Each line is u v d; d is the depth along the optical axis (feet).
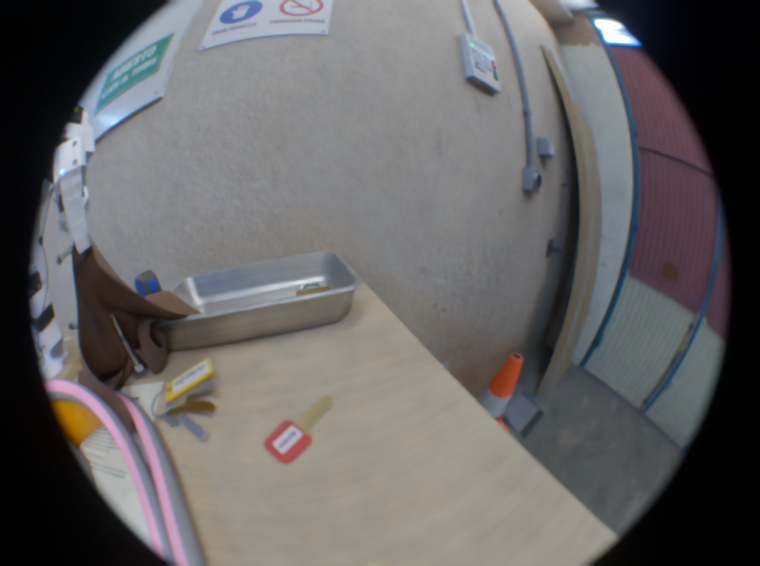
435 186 1.255
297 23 0.428
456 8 0.551
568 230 2.627
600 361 2.615
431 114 1.032
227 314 0.424
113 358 0.179
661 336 1.078
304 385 0.401
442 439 0.283
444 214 1.367
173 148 0.518
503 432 0.270
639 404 1.207
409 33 0.678
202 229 0.780
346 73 0.741
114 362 0.179
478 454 0.241
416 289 1.510
